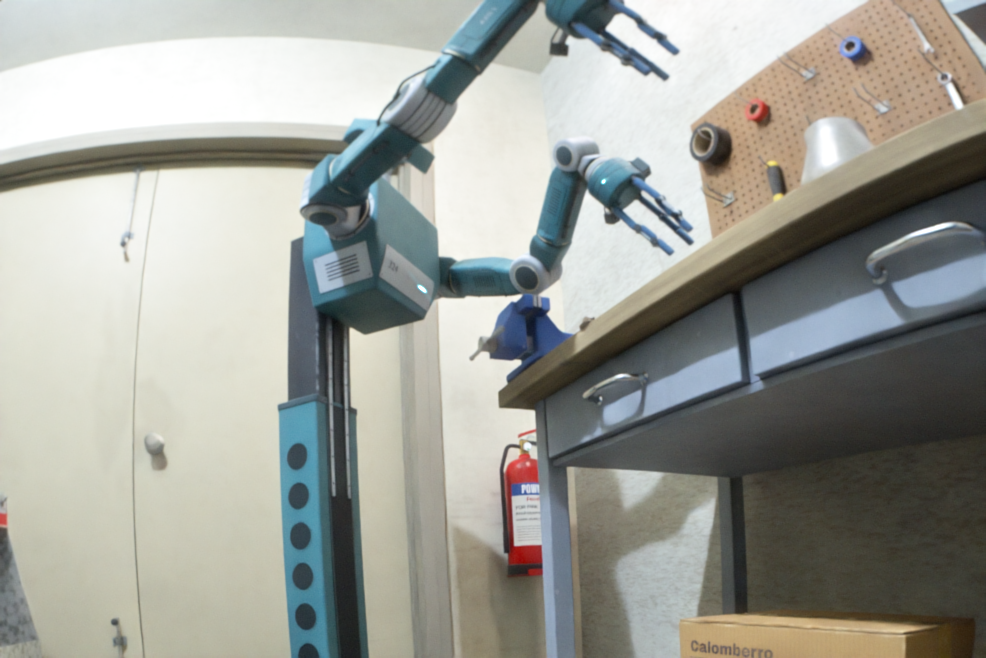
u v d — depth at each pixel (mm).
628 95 1483
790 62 900
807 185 451
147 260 1624
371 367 1972
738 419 800
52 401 1575
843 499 1144
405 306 1223
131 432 1696
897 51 652
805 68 848
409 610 2113
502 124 1906
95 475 1667
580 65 1667
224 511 1844
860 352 519
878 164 372
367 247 1074
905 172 357
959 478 890
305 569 1286
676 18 1172
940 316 418
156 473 1745
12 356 1490
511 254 1987
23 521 1586
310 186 940
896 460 1010
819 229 486
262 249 1771
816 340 552
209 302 1732
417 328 1882
